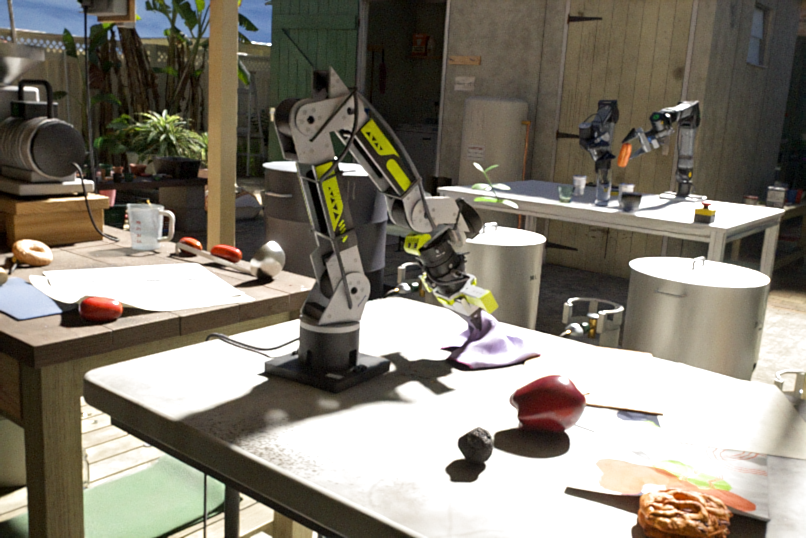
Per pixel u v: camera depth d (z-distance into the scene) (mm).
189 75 10435
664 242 5548
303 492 866
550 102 5965
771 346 4268
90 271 1776
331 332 1165
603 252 5844
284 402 1091
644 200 3827
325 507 846
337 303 1171
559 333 4274
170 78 10704
